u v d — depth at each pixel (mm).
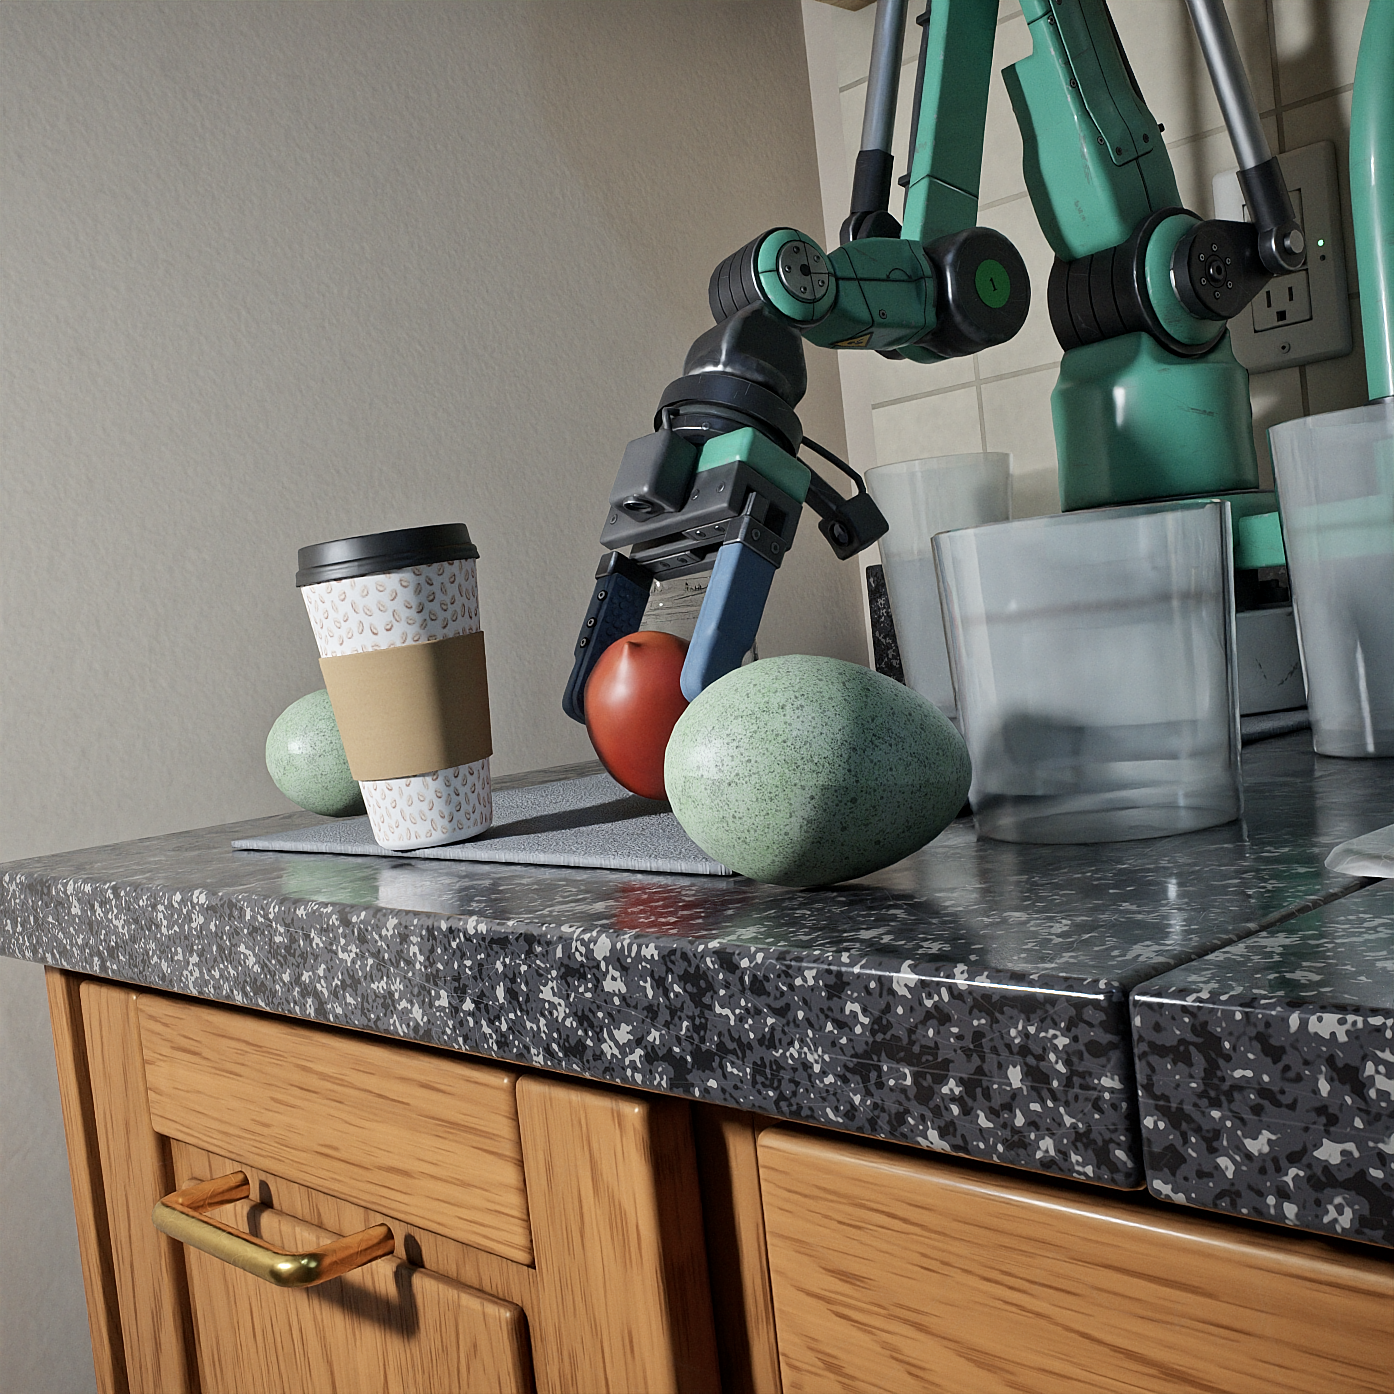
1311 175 857
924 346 701
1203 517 727
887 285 666
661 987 364
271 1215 573
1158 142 754
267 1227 572
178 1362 640
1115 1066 278
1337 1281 275
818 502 643
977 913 352
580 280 972
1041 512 1010
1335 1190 251
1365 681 858
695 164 1043
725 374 615
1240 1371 290
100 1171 696
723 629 560
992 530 1038
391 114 885
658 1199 410
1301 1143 254
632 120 1007
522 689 929
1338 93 847
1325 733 644
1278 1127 256
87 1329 742
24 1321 723
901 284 670
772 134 1094
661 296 1017
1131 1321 306
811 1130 372
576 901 427
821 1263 366
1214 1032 263
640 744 566
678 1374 412
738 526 571
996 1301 330
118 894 580
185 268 798
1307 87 859
